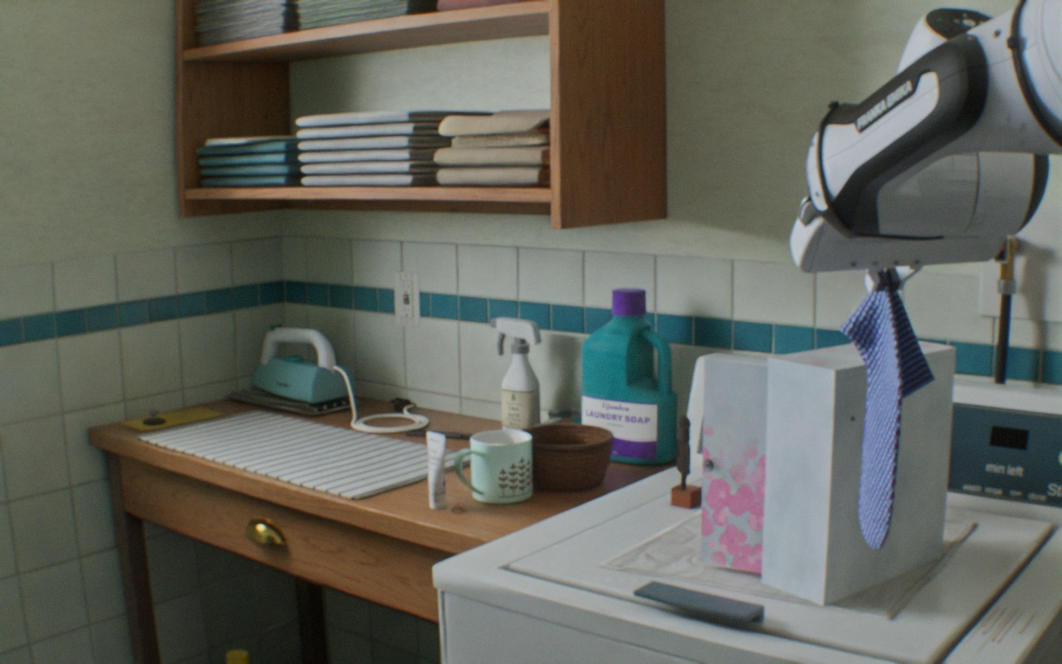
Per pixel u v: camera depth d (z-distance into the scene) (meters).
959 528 1.450
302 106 2.546
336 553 1.852
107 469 2.303
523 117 1.882
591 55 1.806
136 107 2.286
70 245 2.195
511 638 1.332
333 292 2.551
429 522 1.678
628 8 1.875
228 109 2.431
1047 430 1.495
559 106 1.756
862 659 1.094
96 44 2.188
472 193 1.886
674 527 1.498
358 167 2.068
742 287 1.948
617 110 1.874
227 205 2.458
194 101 2.357
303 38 2.084
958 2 1.655
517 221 2.222
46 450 2.180
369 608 2.630
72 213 2.191
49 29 2.094
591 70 1.810
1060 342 1.630
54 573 2.207
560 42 1.742
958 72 0.657
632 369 1.962
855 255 1.035
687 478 1.745
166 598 2.443
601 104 1.838
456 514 1.715
